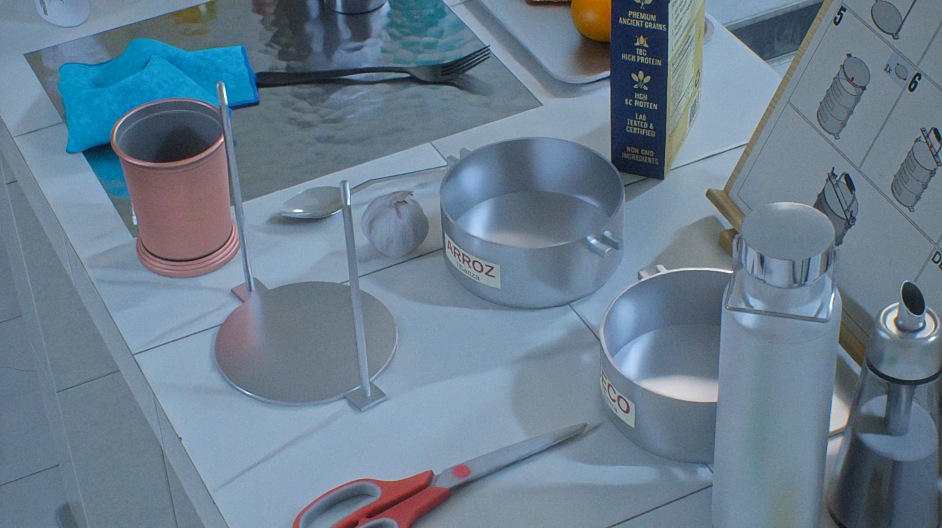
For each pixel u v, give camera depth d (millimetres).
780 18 3256
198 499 1321
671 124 1497
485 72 1651
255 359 1371
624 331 1347
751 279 1090
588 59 1654
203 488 1288
